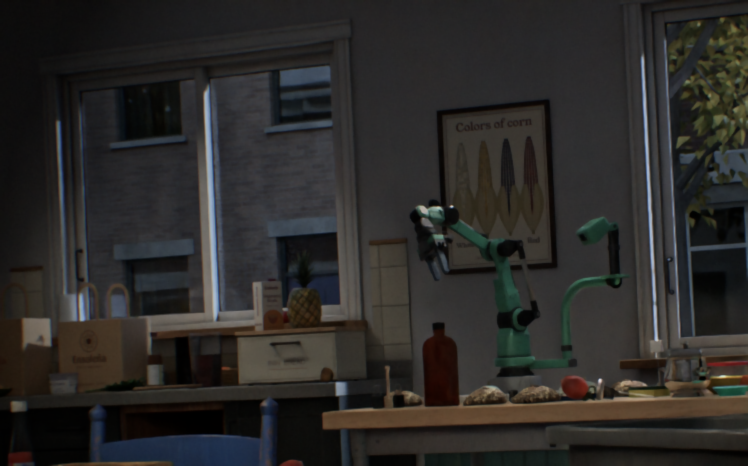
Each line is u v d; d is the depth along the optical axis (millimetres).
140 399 6672
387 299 7015
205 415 7271
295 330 6626
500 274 4986
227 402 6567
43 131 7609
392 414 4530
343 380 7070
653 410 4281
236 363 7259
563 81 6761
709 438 2076
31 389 7070
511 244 4984
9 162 7672
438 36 6947
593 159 6717
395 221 7012
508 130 6839
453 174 6921
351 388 6490
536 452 6786
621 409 4310
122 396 6700
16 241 7658
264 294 6746
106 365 6974
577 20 6741
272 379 6661
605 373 6698
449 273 6913
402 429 4583
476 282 6888
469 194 6897
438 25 6948
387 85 7026
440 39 6944
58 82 7592
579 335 6735
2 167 7685
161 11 7400
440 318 6942
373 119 7048
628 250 6666
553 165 6775
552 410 4374
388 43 7025
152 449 3539
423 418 4499
